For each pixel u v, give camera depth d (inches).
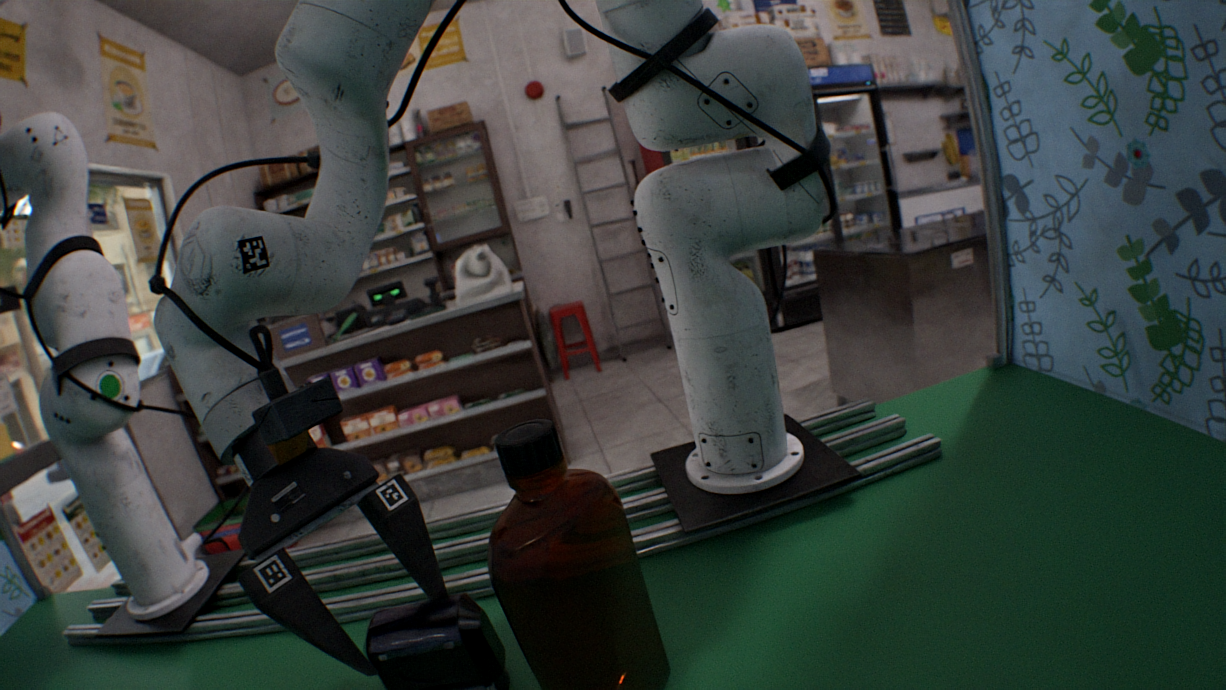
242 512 89.77
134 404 16.76
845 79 143.17
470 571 18.70
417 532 14.25
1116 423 17.48
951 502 16.91
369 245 14.84
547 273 166.22
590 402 137.33
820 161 15.79
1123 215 16.62
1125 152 15.51
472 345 96.39
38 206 14.07
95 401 14.80
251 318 12.16
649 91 15.27
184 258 10.34
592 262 168.25
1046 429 19.07
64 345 13.83
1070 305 21.02
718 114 15.45
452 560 20.56
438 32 12.07
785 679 12.06
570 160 159.68
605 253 168.42
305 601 11.12
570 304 163.73
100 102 67.00
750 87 14.82
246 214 11.02
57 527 48.38
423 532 14.38
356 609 17.69
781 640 13.41
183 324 11.19
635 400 131.00
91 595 21.09
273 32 114.50
